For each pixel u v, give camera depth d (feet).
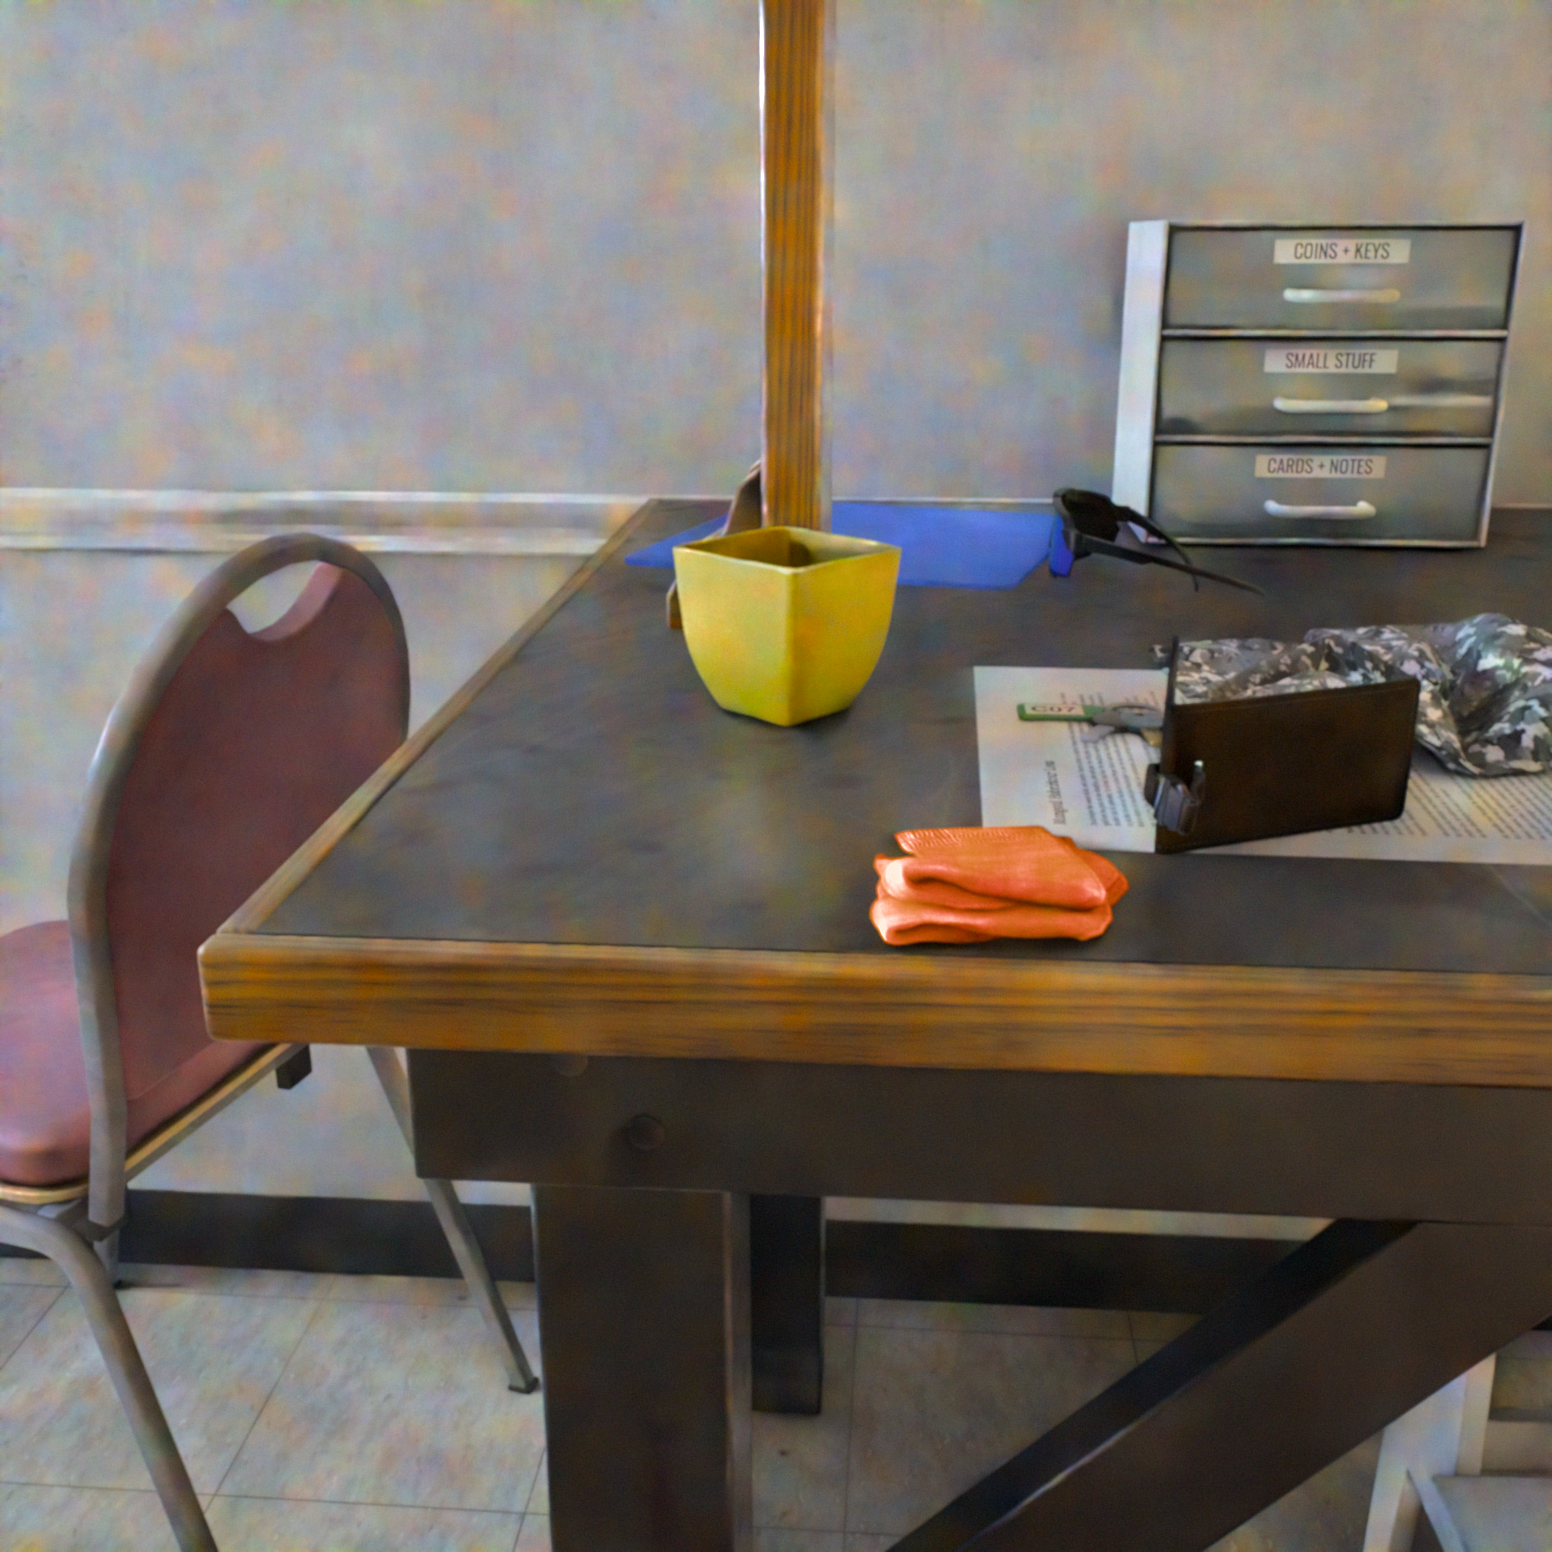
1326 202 4.809
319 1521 5.066
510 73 4.878
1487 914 2.010
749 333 5.059
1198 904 2.042
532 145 4.937
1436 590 3.820
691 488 5.225
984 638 3.379
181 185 5.057
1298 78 4.712
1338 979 1.832
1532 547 4.335
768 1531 5.023
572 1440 2.477
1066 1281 6.022
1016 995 1.853
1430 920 1.993
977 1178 2.137
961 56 4.765
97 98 4.996
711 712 2.863
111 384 5.270
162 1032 4.131
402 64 4.895
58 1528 5.041
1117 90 4.760
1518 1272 2.261
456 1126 2.176
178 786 3.887
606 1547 2.537
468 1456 5.334
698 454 5.189
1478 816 2.344
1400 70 4.684
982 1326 5.962
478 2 4.824
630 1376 2.432
